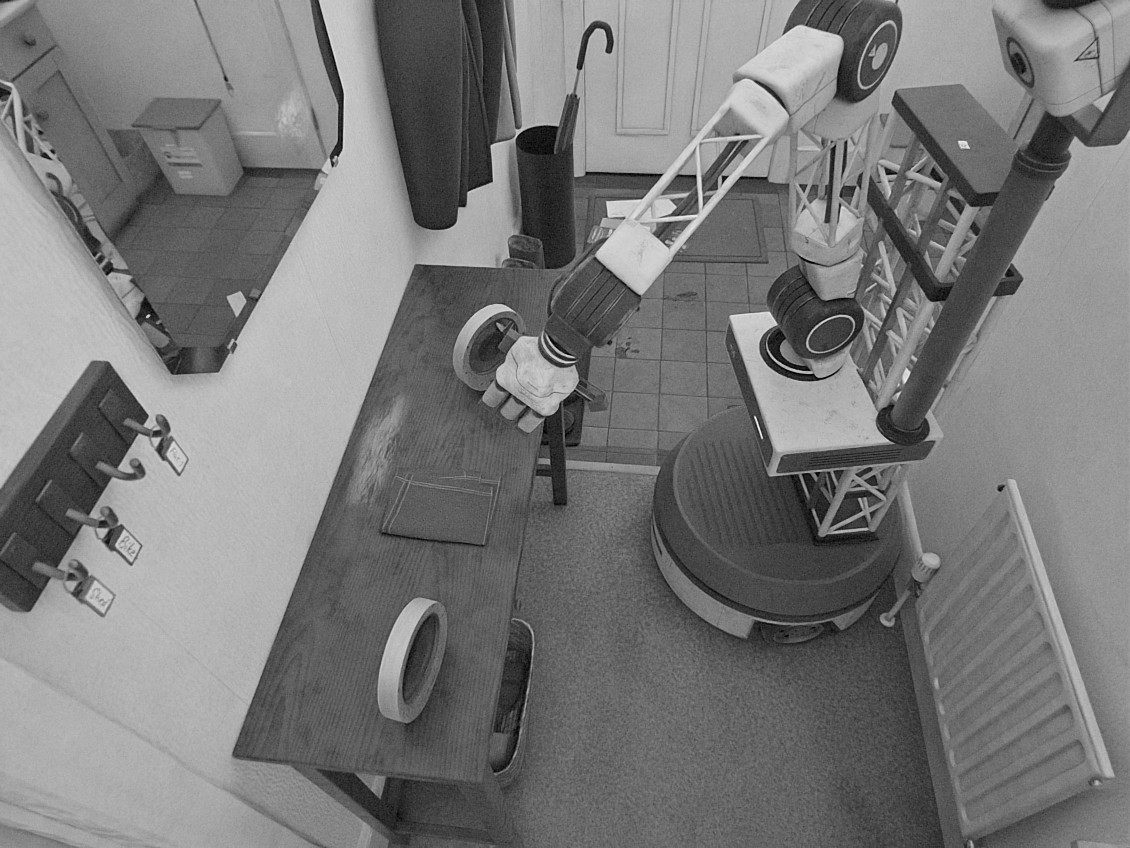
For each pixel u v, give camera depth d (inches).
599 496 84.25
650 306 104.44
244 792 38.69
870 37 33.95
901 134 106.45
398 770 36.03
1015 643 49.42
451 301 57.97
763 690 69.64
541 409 37.37
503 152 95.75
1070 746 42.64
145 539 29.39
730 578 65.44
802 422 51.15
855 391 52.79
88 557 26.33
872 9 33.57
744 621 67.69
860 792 63.79
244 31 32.96
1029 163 34.28
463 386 52.14
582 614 75.16
